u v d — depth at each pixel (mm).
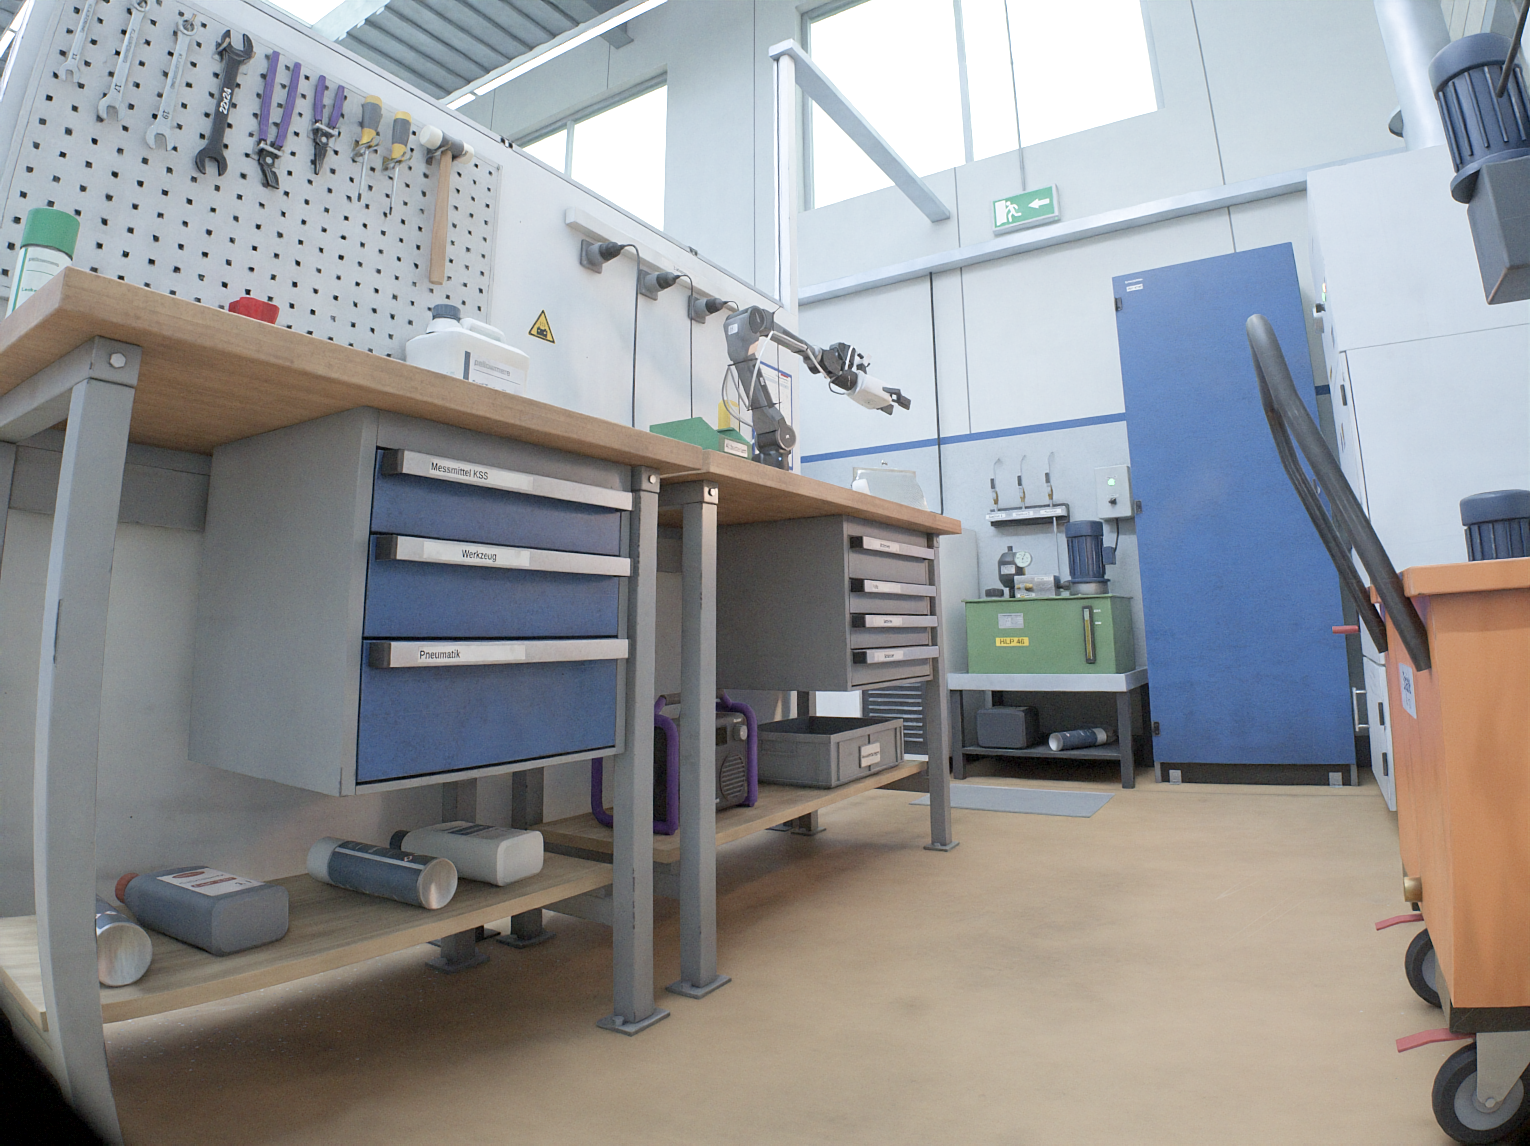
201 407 962
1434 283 2196
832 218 4702
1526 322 2063
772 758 2013
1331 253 2348
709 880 1374
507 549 1086
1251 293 3119
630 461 1323
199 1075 935
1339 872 1781
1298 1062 984
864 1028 1184
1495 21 2302
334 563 951
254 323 799
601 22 4974
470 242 1702
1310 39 3545
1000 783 3149
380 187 1530
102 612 693
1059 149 4082
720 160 5209
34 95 1027
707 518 1488
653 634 1332
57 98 1055
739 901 1805
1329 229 2360
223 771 1189
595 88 5951
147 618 1128
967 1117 931
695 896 1354
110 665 1075
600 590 1267
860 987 1335
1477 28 2766
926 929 1605
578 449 1231
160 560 1154
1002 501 3937
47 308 664
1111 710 3540
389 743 944
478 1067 1046
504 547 1083
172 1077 915
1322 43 3516
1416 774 972
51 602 672
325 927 964
